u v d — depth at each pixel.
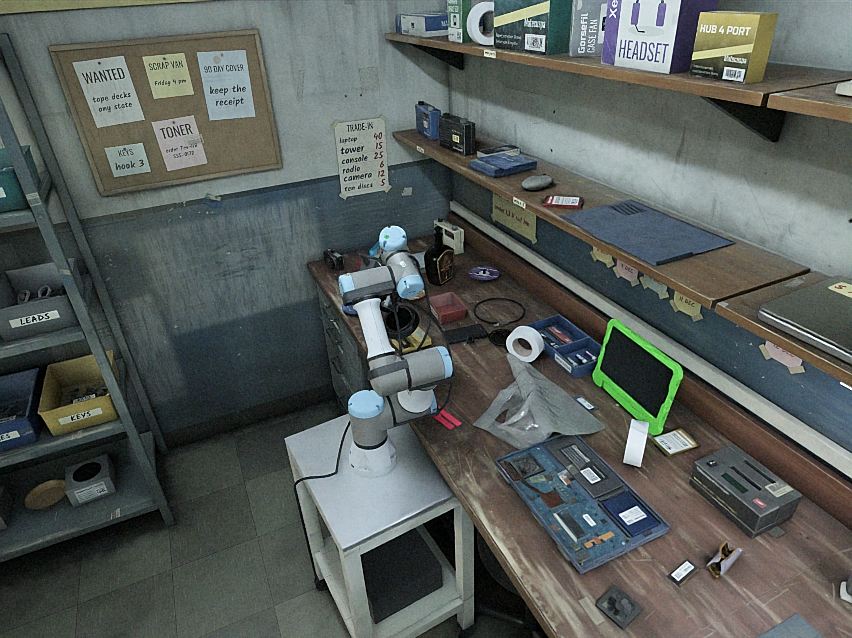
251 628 1.836
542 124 1.826
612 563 1.140
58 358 2.192
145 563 2.064
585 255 1.795
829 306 0.958
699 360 1.446
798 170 1.112
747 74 0.915
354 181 2.356
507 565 1.151
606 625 1.034
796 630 1.007
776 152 1.143
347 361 2.267
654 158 1.437
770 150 1.153
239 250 2.292
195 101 1.971
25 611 1.926
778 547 1.153
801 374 1.217
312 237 2.396
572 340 1.809
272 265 2.379
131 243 2.111
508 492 1.308
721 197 1.287
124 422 1.928
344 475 1.476
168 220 2.127
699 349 1.461
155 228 2.121
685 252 1.213
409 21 1.971
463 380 1.676
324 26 2.045
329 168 2.291
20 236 1.952
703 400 1.461
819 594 1.064
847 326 0.904
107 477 2.148
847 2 0.964
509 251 2.218
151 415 2.425
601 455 1.393
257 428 2.663
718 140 1.257
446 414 1.546
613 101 1.516
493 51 1.490
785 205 1.154
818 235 1.108
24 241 1.964
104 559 2.088
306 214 2.339
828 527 1.187
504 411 1.549
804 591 1.070
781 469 1.296
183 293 2.278
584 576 1.119
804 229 1.131
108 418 1.944
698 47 0.985
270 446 2.555
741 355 1.346
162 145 1.990
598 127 1.594
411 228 2.574
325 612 1.871
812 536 1.171
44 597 1.967
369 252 2.492
